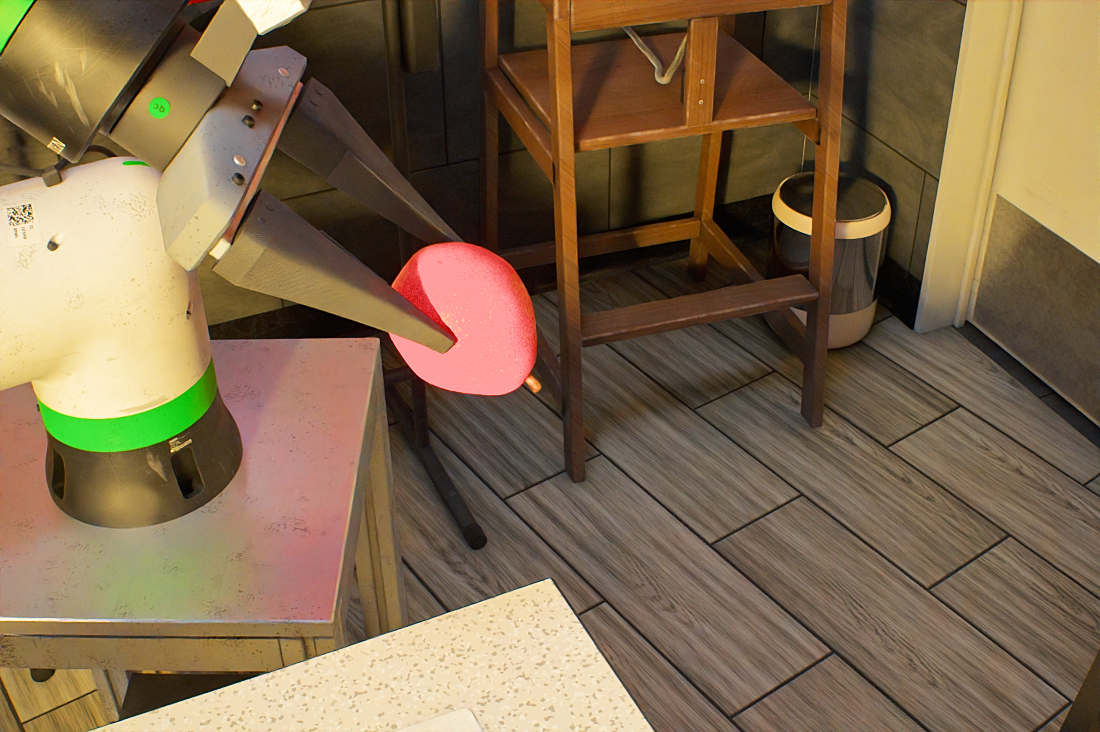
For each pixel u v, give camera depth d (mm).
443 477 1920
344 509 975
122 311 867
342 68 1996
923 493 1930
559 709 654
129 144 567
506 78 2132
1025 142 2040
